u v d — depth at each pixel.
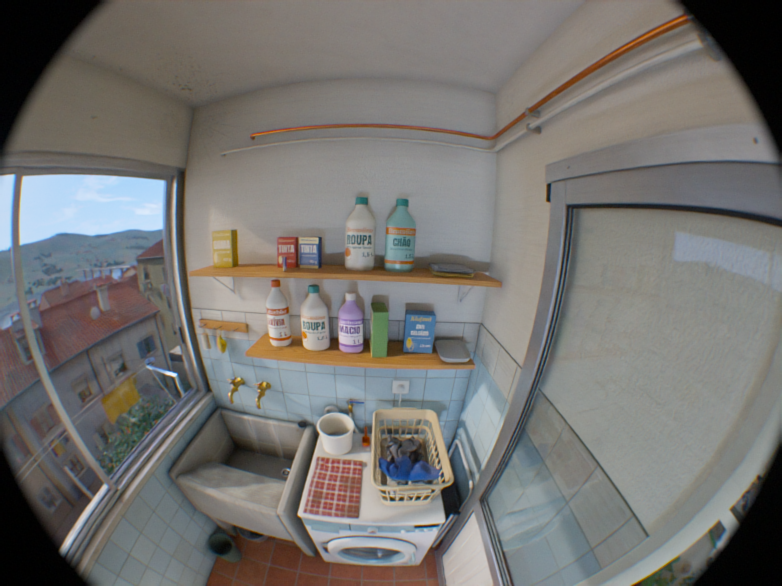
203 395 1.189
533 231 0.696
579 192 0.405
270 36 0.455
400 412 1.139
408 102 0.856
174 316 1.034
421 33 0.502
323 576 0.860
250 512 0.731
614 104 0.270
